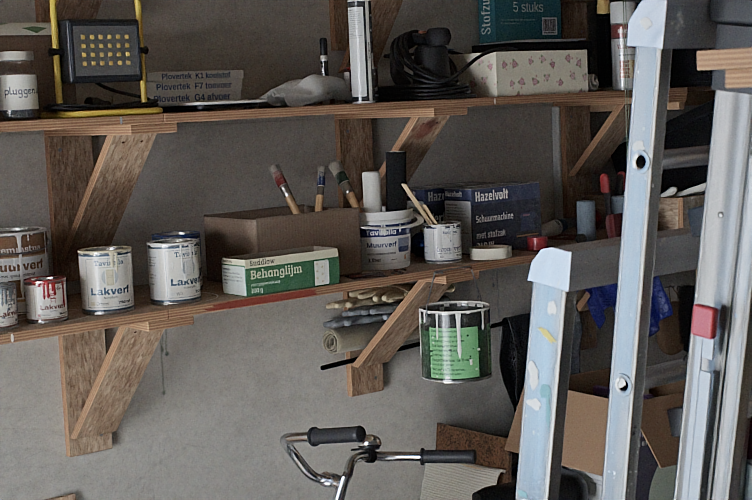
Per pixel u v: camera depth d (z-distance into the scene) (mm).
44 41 2663
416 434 3588
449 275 3126
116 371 2823
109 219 2868
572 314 1592
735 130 1493
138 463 3084
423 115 3121
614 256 1611
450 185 3462
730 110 1496
